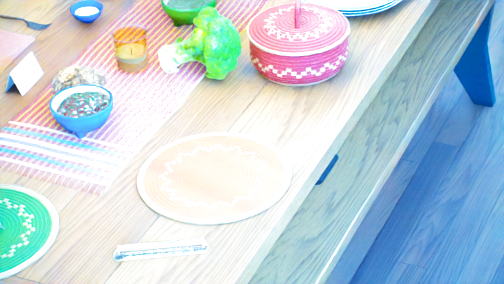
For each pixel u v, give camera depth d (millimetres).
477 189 3811
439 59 3525
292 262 2888
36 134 2790
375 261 3579
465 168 3895
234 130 2769
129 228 2523
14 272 2428
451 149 3974
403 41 3030
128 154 2714
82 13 3150
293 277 2848
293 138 2735
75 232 2521
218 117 2811
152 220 2539
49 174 2672
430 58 3531
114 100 2881
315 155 2683
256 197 2572
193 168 2658
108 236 2506
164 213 2547
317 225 2987
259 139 2729
